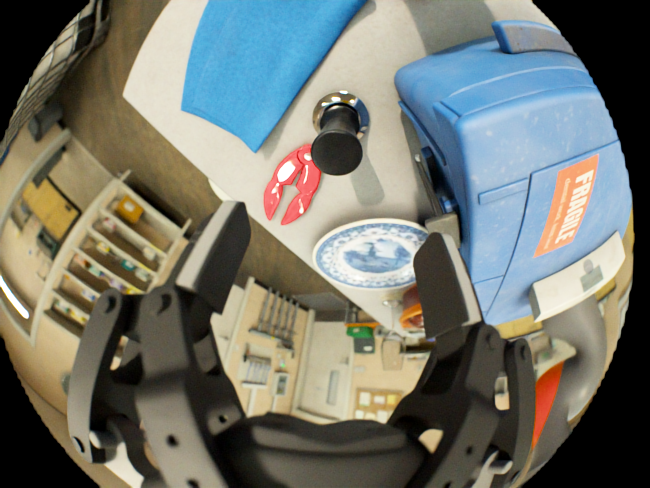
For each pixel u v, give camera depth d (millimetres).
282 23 107
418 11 77
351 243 351
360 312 3209
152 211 1540
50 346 488
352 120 157
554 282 78
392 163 219
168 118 197
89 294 903
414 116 116
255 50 130
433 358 50
